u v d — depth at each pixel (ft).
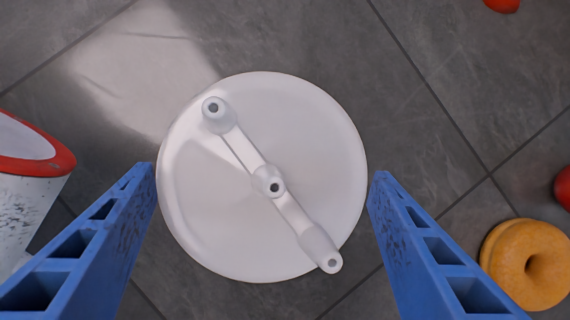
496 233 1.127
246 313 1.086
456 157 1.164
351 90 1.109
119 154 1.023
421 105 1.142
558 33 1.200
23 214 0.504
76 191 1.010
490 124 1.177
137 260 1.038
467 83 1.161
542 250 1.082
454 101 1.157
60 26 0.991
